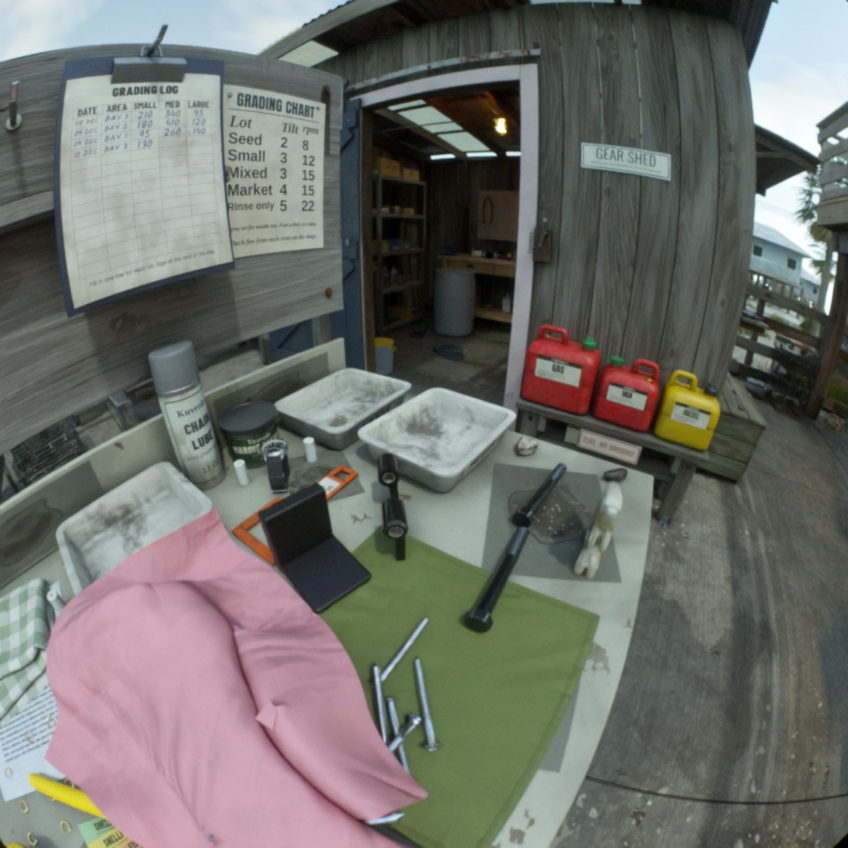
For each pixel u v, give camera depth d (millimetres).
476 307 4429
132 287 301
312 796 117
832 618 713
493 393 2790
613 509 290
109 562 311
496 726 212
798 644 713
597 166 1270
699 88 795
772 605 934
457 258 4084
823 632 686
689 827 329
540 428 1719
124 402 1983
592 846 395
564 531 405
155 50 208
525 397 1710
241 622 279
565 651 267
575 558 367
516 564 366
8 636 156
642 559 353
